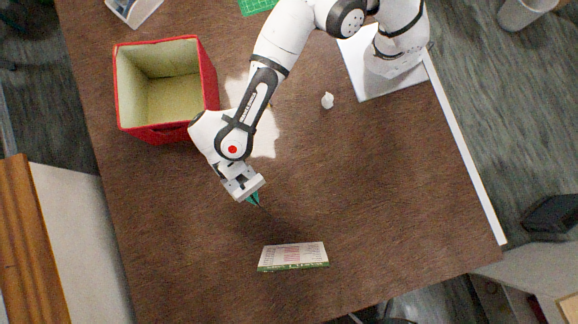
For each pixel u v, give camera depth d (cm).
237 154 95.9
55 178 131.0
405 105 146.8
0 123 218.8
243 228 140.2
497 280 185.5
